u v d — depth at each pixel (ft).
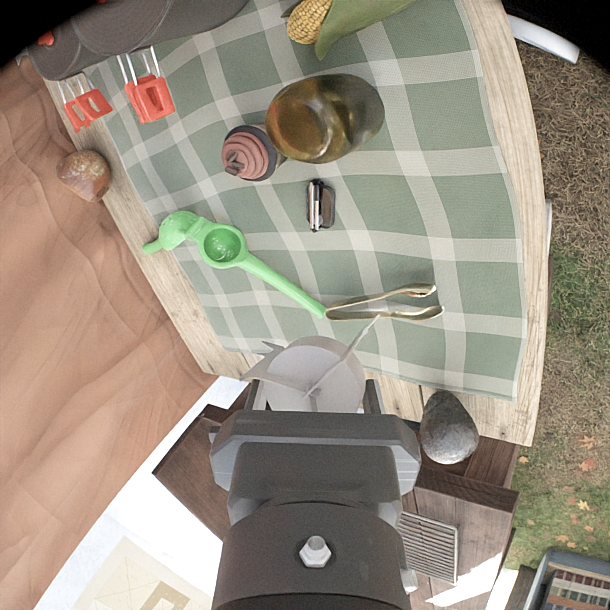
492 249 1.084
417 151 0.971
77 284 2.019
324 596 0.428
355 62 0.818
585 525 5.529
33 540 2.042
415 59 0.733
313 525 0.508
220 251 1.657
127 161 1.559
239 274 1.824
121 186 1.733
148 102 0.918
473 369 1.497
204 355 2.627
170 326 2.618
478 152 0.870
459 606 3.160
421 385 1.746
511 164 0.846
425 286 1.292
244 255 1.580
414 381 1.741
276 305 1.859
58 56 0.874
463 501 1.808
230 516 0.661
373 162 1.075
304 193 1.299
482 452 2.044
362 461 0.685
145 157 1.495
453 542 2.204
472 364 1.482
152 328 2.528
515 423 1.577
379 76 0.826
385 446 0.714
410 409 1.910
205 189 1.502
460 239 1.126
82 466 2.317
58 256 1.913
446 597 3.123
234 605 0.448
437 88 0.777
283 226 1.469
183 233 1.528
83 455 2.291
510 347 1.314
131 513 2.990
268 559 0.479
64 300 1.989
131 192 1.736
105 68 1.123
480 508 1.772
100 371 2.312
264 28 0.812
